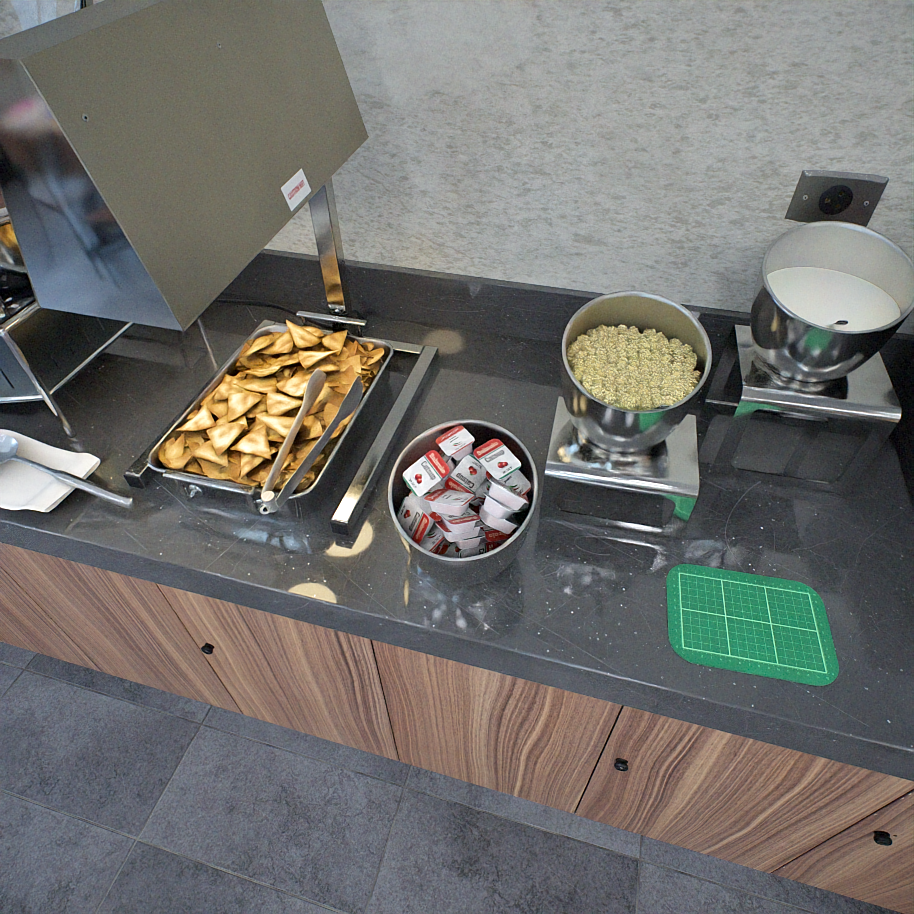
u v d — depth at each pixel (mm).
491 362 1053
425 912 1278
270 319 1154
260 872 1330
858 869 1091
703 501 829
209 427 824
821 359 715
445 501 665
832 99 757
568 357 737
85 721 1561
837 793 906
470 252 1035
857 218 836
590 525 802
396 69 868
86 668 1662
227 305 1190
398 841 1369
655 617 707
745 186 851
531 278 1038
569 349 743
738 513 814
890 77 727
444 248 1043
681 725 890
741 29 734
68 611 1283
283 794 1438
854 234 754
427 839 1371
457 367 1044
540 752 1114
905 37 699
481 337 1106
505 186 941
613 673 660
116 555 792
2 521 818
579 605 719
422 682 1038
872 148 781
